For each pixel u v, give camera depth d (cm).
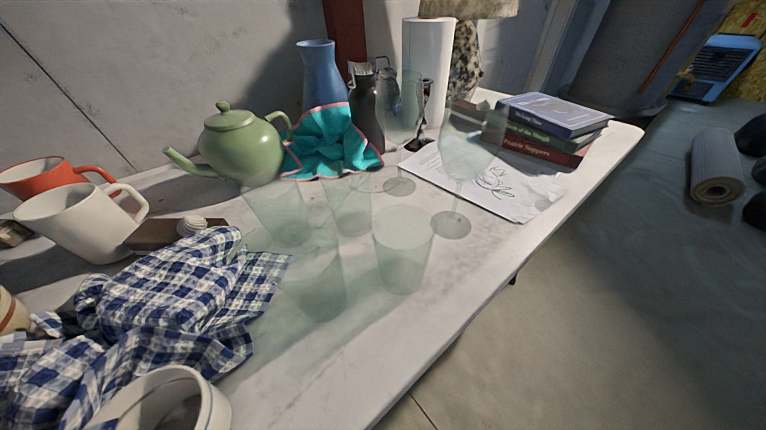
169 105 50.7
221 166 41.6
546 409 81.3
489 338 97.9
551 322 101.9
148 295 24.0
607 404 81.9
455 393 85.0
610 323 101.1
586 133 48.9
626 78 138.8
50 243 38.4
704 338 96.2
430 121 63.7
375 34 70.9
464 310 29.1
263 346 26.6
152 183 49.8
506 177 48.4
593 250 128.6
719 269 118.6
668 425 77.7
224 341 26.0
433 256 34.9
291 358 25.7
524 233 37.8
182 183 49.6
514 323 101.9
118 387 21.8
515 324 101.6
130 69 44.8
